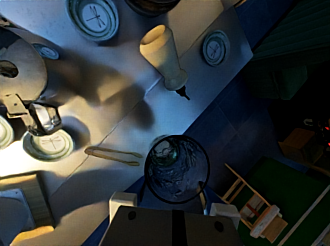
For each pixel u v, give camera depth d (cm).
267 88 145.8
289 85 130.5
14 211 27.7
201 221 9.2
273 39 134.6
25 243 34.4
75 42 26.4
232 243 7.9
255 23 146.2
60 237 37.3
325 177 264.8
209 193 13.5
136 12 28.0
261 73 136.3
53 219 34.8
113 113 32.8
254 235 136.5
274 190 183.5
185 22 32.5
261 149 219.1
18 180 28.6
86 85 29.1
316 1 125.4
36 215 32.0
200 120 158.0
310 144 190.7
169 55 24.3
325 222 138.0
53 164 31.3
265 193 188.2
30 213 31.2
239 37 39.0
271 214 136.4
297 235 144.9
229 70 41.1
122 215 9.1
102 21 26.3
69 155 29.9
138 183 14.2
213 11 34.2
